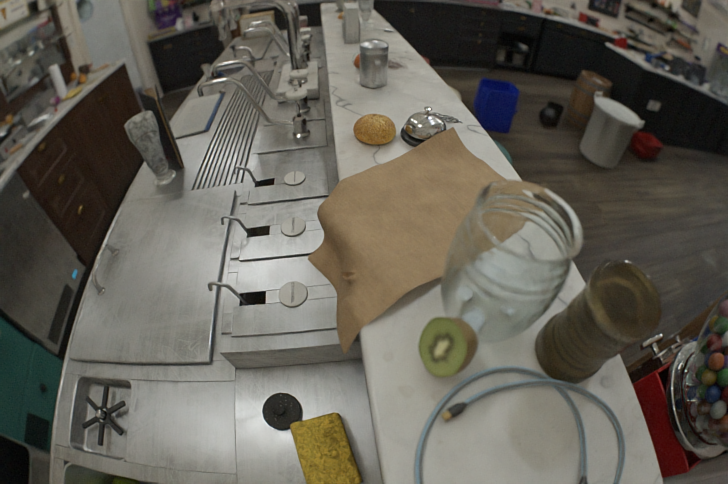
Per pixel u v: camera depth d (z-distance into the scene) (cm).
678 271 164.2
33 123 109.9
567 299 33.7
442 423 25.5
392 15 302.1
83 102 138.3
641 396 37.8
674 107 246.5
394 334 31.3
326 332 41.3
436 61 357.7
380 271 34.0
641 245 179.5
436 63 359.8
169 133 67.2
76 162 138.5
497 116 251.1
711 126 267.2
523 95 324.8
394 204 42.8
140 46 261.2
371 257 35.3
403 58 84.5
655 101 241.3
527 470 22.0
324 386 42.6
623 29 353.4
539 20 316.9
